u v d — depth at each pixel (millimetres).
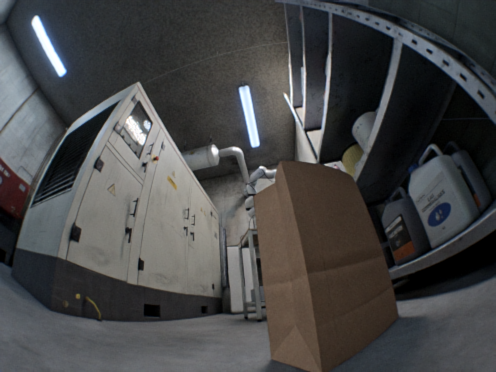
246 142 3595
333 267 299
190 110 2879
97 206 784
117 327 519
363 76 729
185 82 2467
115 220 909
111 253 809
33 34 847
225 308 2726
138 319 825
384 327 241
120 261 862
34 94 1531
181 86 2509
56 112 2164
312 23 786
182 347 413
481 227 119
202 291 1879
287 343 282
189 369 243
